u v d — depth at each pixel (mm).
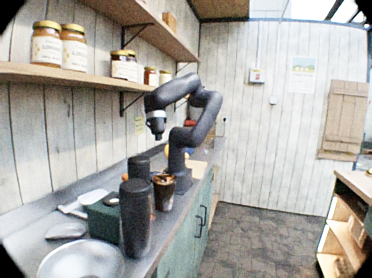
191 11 1812
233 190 2381
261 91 2092
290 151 2108
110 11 687
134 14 718
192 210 841
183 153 805
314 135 2005
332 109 1841
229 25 2063
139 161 603
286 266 1415
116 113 901
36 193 540
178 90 669
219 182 2391
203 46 2187
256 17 2053
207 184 1203
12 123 453
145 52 1088
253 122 2174
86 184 744
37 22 355
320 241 1380
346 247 1023
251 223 2018
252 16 2064
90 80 474
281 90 2030
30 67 318
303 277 1289
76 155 691
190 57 1423
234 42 2082
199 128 718
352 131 1814
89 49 687
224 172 2373
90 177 763
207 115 734
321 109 1940
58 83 514
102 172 834
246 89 2135
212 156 1404
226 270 1388
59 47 401
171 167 808
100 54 747
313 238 1751
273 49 1979
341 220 1308
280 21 1847
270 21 1938
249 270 1387
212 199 2279
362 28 1653
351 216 1168
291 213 2226
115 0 602
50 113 567
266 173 2228
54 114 582
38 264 373
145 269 412
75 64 494
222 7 1822
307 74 1921
